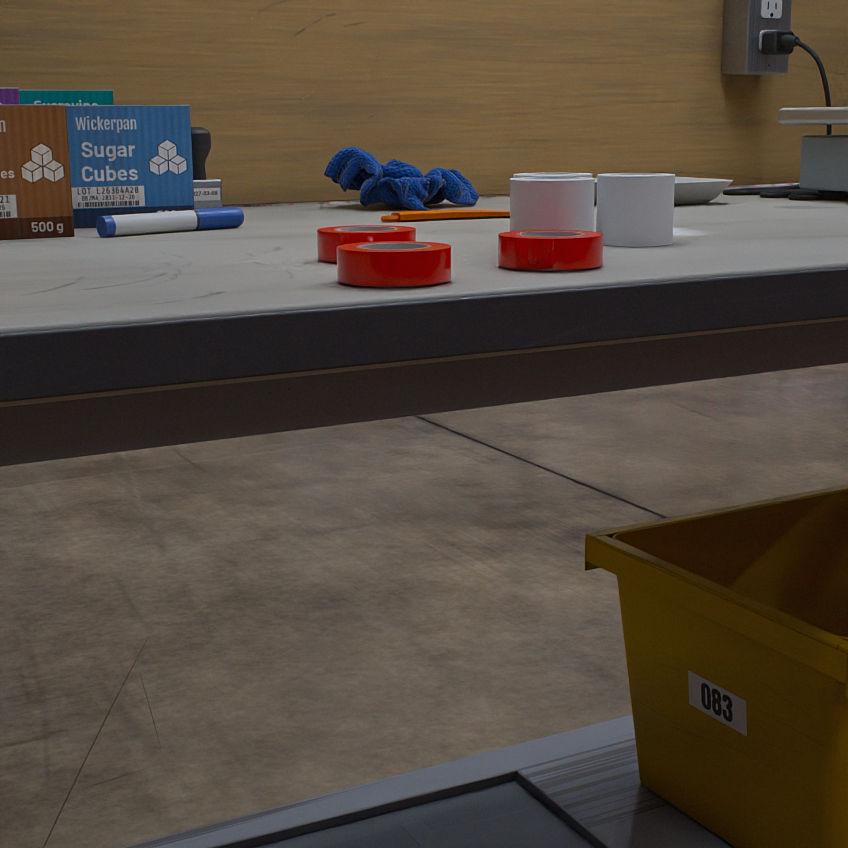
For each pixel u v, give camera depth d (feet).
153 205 3.928
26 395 2.055
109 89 4.450
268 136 4.739
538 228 2.909
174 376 2.160
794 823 4.361
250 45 4.645
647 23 5.393
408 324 2.342
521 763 5.323
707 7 5.515
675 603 4.686
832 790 4.180
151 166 3.903
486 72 5.095
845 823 4.212
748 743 4.487
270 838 4.653
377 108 4.914
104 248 3.251
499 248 2.748
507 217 4.138
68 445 2.268
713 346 2.887
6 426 2.213
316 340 2.265
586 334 2.524
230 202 4.721
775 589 5.422
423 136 5.023
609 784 5.150
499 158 5.194
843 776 4.152
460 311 2.386
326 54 4.781
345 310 2.280
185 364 2.165
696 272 2.652
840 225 3.737
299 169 4.818
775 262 2.819
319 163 4.849
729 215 4.142
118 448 2.310
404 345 2.346
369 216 4.229
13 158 3.472
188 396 2.351
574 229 2.912
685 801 4.886
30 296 2.376
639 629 4.916
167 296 2.360
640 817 4.906
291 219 4.131
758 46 5.471
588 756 5.376
